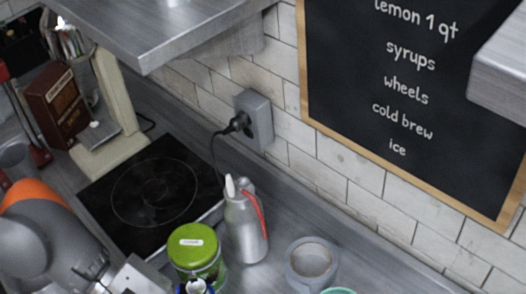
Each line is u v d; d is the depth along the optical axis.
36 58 1.584
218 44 0.719
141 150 1.123
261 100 0.879
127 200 0.999
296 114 0.849
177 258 0.810
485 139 0.539
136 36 0.597
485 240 0.648
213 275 0.848
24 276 0.581
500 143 0.524
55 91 1.147
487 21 0.458
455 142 0.579
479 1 0.453
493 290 0.688
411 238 0.786
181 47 0.600
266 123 0.900
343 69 0.669
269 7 0.745
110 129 1.153
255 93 0.897
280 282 0.892
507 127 0.505
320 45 0.678
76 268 0.620
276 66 0.817
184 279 0.846
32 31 1.680
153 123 1.278
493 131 0.524
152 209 0.976
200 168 1.064
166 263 0.940
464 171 0.592
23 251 0.566
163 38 0.587
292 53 0.765
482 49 0.223
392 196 0.765
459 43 0.500
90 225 0.951
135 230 0.933
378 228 0.846
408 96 0.602
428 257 0.778
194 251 0.819
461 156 0.583
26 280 0.897
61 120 1.185
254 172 1.051
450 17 0.491
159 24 0.617
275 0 0.699
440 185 0.640
